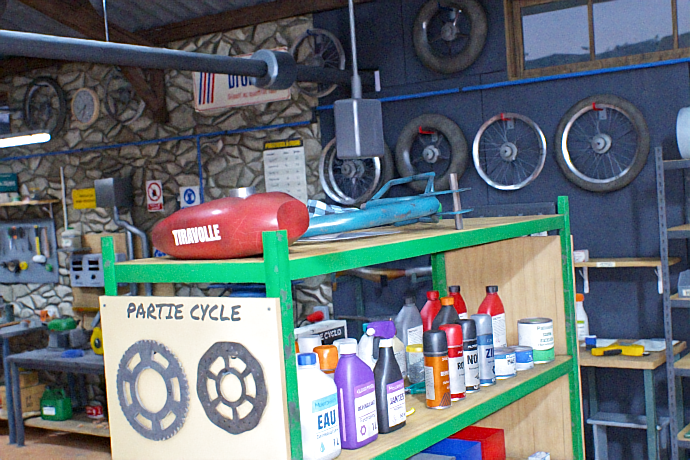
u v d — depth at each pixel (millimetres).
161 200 7306
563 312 3073
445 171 5774
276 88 5318
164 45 7171
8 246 8426
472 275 3252
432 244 2305
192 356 1932
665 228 4618
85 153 7776
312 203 2498
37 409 7818
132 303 2022
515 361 2804
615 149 5255
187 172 7134
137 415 2040
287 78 5291
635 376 5287
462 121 5783
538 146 5513
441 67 5717
